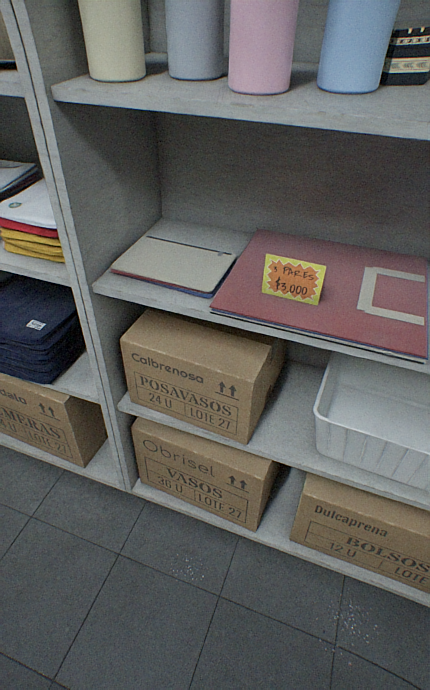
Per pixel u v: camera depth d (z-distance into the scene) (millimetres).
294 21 510
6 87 616
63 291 1130
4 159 1081
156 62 723
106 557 1216
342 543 1061
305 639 1069
